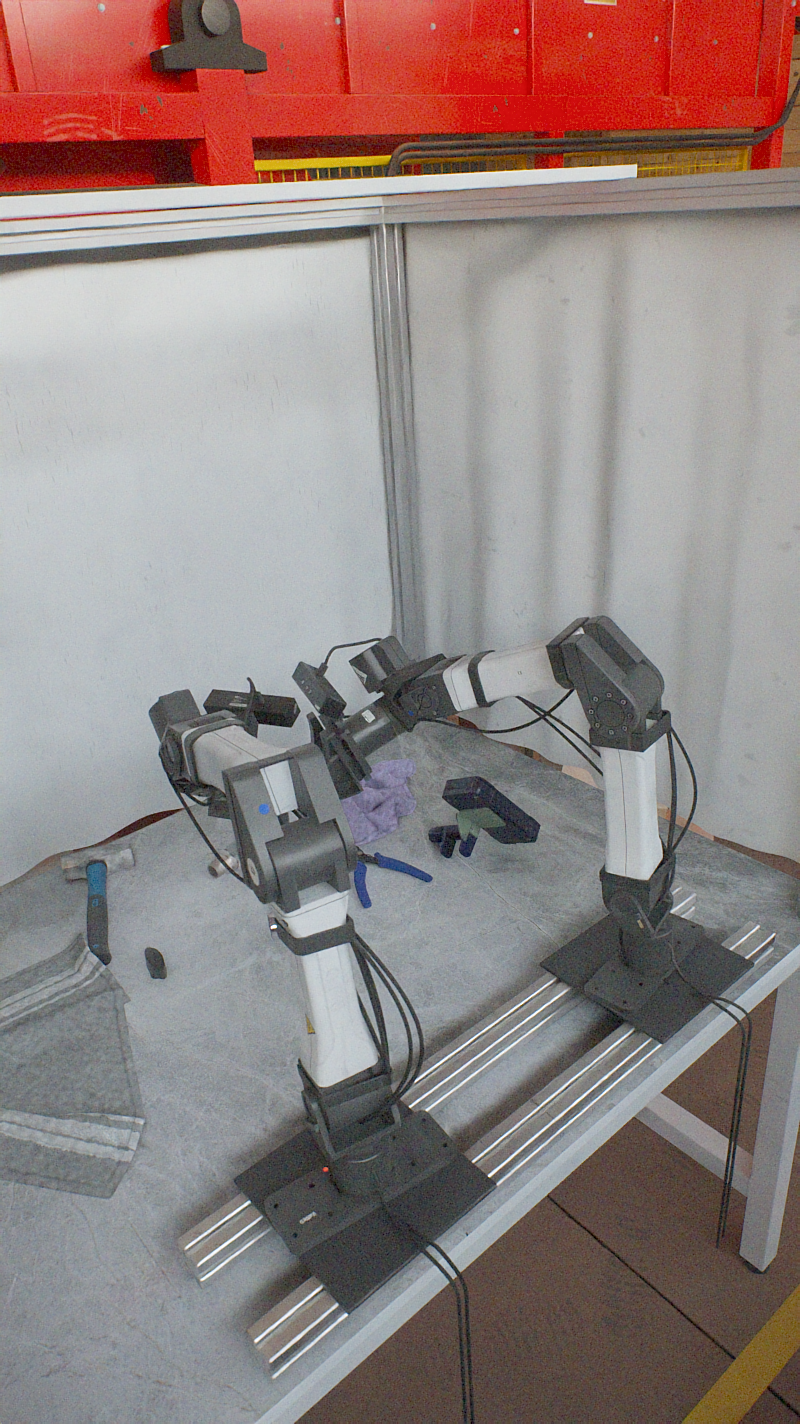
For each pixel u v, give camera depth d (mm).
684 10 3585
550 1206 1984
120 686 1678
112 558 1583
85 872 1629
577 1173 2046
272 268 1608
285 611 1835
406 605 1962
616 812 1209
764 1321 1760
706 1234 1911
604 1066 1172
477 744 1958
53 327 1417
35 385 1434
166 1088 1234
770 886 1513
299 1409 947
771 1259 1831
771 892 1501
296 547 1804
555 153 3275
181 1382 923
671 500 1492
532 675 1190
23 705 1575
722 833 1627
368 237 1703
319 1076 962
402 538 1900
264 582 1792
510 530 1751
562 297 1505
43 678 1570
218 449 1656
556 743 1856
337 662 1949
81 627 1600
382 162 3003
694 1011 1232
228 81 2540
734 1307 1785
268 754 939
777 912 1459
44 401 1449
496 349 1628
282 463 1730
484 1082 1213
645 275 1381
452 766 1888
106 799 1722
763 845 1586
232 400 1636
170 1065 1267
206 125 2540
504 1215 1096
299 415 1725
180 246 1504
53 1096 1228
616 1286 1832
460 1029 1292
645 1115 1919
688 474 1459
